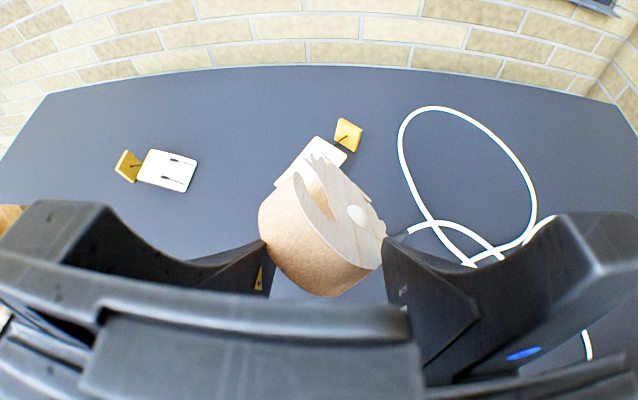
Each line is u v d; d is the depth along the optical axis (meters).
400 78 0.423
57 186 0.339
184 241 0.290
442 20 0.497
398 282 0.108
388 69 0.436
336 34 0.557
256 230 0.295
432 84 0.415
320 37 0.566
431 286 0.074
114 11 0.487
